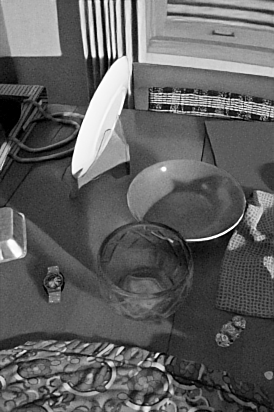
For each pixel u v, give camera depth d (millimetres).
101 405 394
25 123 853
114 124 713
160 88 919
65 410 389
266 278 524
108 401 398
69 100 1877
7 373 421
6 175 739
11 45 1708
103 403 396
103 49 1492
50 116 882
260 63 1438
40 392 405
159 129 858
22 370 424
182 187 675
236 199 612
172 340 464
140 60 1459
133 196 617
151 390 409
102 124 583
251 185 684
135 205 610
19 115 787
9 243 557
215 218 616
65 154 777
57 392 405
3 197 686
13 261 567
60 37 1616
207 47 1465
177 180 679
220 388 407
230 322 477
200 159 764
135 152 787
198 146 801
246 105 888
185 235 588
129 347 451
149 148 797
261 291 511
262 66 1462
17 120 780
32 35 1640
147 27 1470
